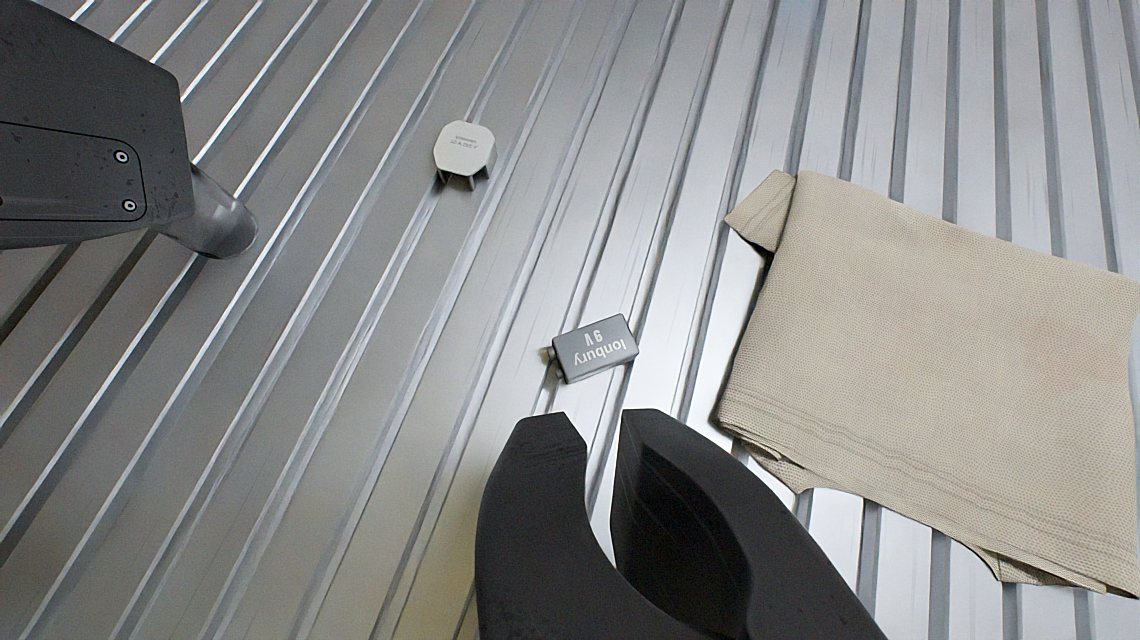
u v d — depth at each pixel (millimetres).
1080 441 225
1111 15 361
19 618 192
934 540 230
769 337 239
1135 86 342
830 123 308
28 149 134
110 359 230
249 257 253
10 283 240
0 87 127
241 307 250
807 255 252
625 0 339
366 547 208
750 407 226
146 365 230
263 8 322
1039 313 251
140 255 257
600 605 71
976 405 237
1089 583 201
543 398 247
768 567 79
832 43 334
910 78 327
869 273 260
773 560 80
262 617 197
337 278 251
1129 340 242
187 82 291
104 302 246
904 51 347
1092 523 209
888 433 232
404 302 249
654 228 273
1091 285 247
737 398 228
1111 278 249
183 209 182
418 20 329
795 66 324
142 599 201
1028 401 239
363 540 209
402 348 240
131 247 252
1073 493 217
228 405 225
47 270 246
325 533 209
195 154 273
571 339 228
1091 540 207
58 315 236
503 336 257
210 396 226
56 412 220
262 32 308
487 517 88
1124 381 234
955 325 251
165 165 173
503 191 277
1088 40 354
